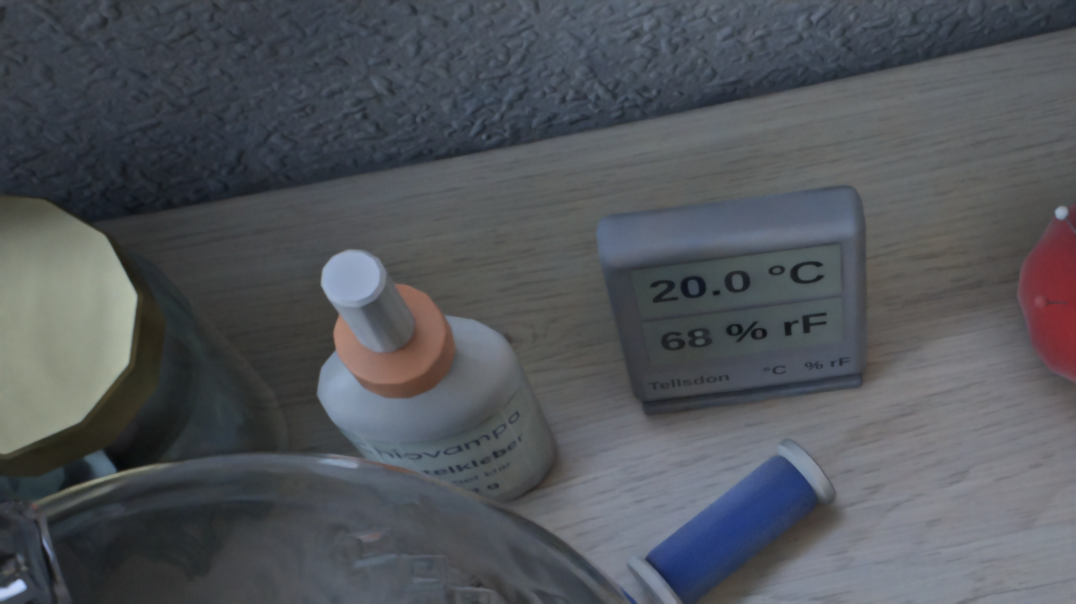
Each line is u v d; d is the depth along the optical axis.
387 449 0.437
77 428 0.397
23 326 0.402
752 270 0.445
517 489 0.488
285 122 0.523
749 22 0.524
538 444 0.473
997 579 0.489
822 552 0.492
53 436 0.396
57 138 0.509
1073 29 0.531
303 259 0.515
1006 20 0.556
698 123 0.525
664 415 0.502
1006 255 0.513
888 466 0.498
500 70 0.520
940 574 0.490
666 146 0.523
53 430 0.396
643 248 0.436
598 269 0.514
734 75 0.550
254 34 0.480
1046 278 0.478
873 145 0.523
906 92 0.527
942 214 0.517
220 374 0.442
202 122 0.515
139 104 0.501
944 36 0.556
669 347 0.471
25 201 0.409
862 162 0.521
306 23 0.480
